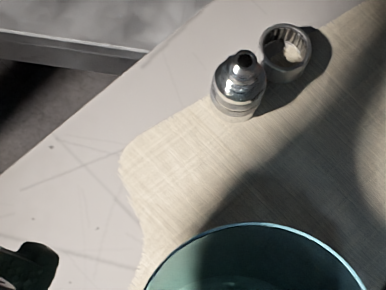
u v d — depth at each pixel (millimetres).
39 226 627
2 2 754
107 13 760
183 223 635
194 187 642
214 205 640
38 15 754
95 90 1439
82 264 624
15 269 468
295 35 658
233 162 648
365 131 662
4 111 1419
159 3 766
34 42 761
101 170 639
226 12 673
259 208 642
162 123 650
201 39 667
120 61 780
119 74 803
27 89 1429
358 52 675
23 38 756
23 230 626
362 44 676
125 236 631
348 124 662
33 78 1434
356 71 671
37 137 1414
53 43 759
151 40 758
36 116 1421
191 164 645
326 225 644
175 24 763
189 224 636
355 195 651
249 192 644
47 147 640
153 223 633
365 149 659
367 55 675
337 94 666
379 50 677
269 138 654
